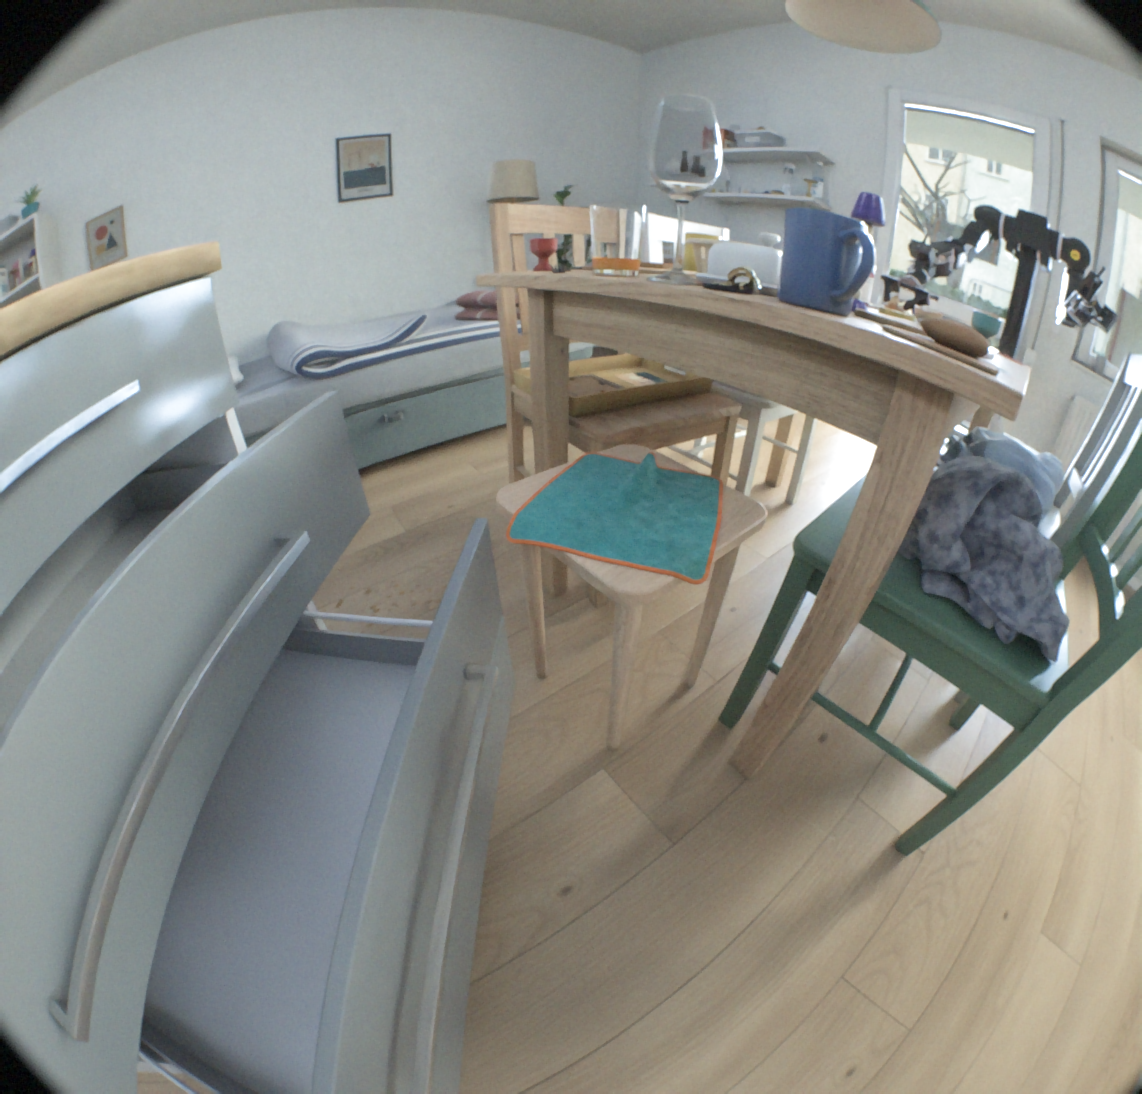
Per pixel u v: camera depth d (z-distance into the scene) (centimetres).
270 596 34.9
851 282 28.4
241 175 123.9
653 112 219.5
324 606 106.1
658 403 95.0
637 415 88.2
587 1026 41.5
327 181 158.3
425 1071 16.5
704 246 56.7
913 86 93.6
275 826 46.4
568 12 127.5
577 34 157.8
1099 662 26.9
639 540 55.1
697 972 47.9
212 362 36.7
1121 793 51.6
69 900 8.0
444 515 139.9
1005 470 39.4
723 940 51.7
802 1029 37.9
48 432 16.9
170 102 60.9
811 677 53.4
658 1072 35.1
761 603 111.1
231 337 177.7
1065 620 34.0
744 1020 40.8
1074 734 69.8
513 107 184.4
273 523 35.0
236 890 37.5
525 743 80.1
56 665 12.4
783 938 50.8
